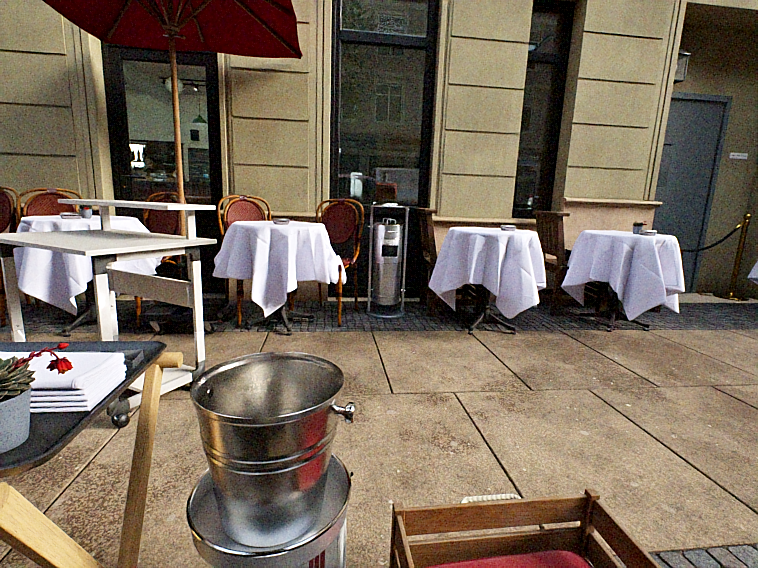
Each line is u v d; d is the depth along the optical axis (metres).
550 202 3.996
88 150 3.241
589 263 3.124
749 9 3.680
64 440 0.429
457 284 2.838
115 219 2.661
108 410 1.545
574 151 3.730
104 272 1.468
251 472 0.494
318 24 3.267
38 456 0.401
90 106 3.179
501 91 3.544
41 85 3.109
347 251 3.769
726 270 4.638
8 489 0.405
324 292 3.672
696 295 4.518
